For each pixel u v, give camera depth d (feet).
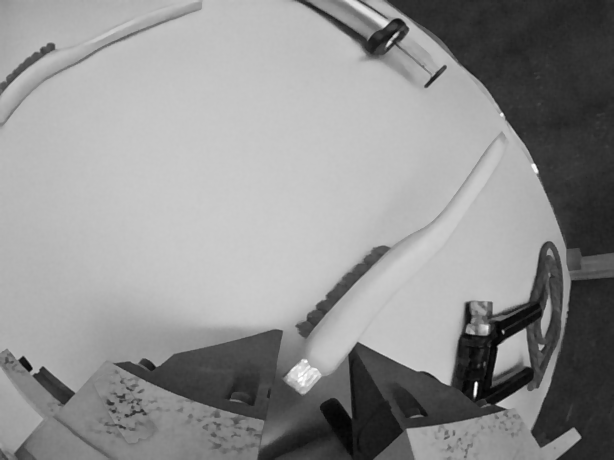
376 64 0.551
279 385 0.339
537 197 0.813
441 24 0.706
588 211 0.715
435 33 0.769
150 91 0.354
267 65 0.440
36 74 0.232
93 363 0.249
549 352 0.647
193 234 0.345
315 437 0.334
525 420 0.589
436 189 0.519
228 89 0.403
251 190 0.384
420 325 0.440
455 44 0.739
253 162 0.393
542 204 0.834
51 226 0.261
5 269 0.205
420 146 0.530
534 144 0.823
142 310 0.299
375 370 0.236
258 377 0.191
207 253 0.347
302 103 0.445
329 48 0.508
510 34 0.497
